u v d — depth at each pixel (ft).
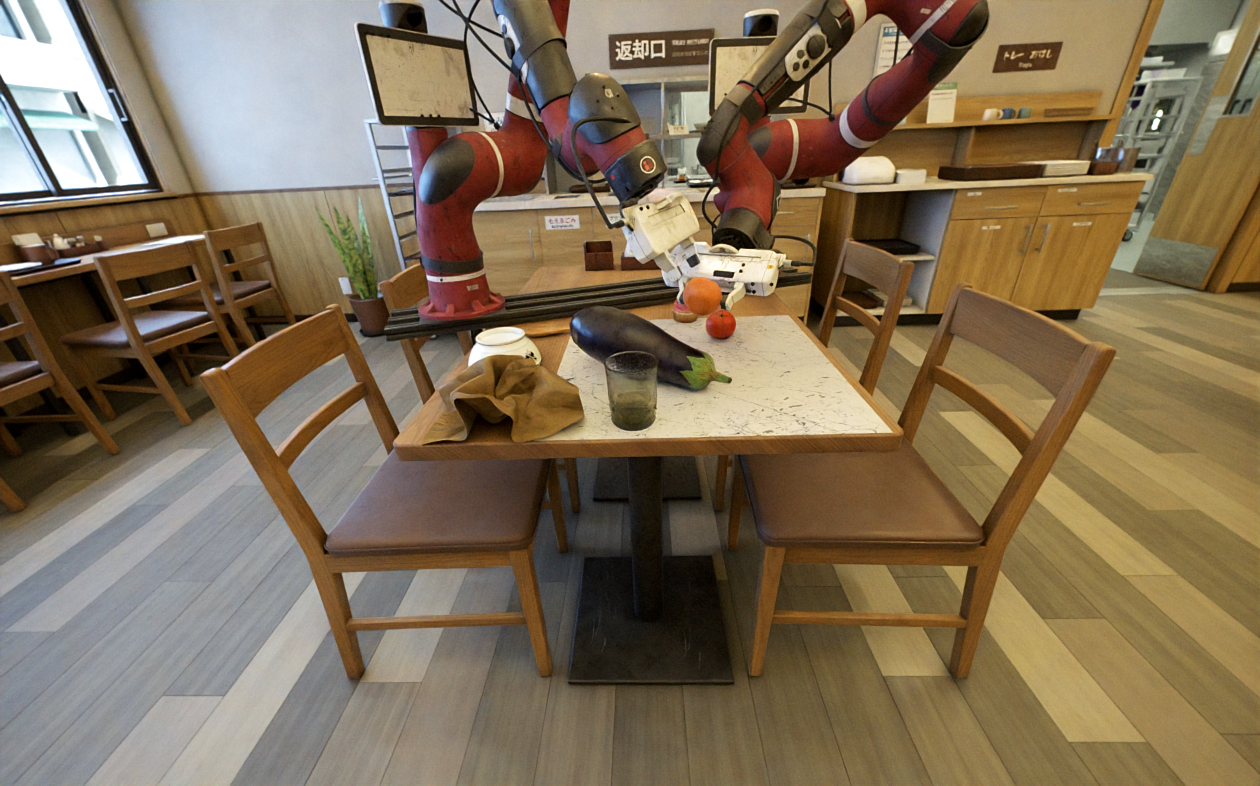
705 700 3.483
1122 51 9.170
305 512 3.015
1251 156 10.316
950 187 8.704
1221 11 18.795
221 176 10.617
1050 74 9.365
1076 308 9.725
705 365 2.570
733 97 2.639
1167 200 11.984
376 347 10.368
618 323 2.687
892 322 4.299
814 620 3.347
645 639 3.871
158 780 3.177
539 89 2.670
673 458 6.099
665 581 4.379
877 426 2.276
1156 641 3.732
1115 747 3.109
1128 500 5.145
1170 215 11.925
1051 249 9.215
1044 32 9.068
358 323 11.963
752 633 3.476
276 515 5.532
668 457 6.124
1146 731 3.183
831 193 9.968
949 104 9.280
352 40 9.413
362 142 10.232
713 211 9.075
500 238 9.407
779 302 4.105
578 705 3.490
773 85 2.597
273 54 9.553
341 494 5.829
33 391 6.092
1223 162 10.814
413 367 4.630
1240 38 10.451
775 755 3.151
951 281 9.544
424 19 3.097
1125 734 3.172
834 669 3.645
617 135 2.284
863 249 4.914
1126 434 6.243
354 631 3.582
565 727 3.360
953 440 6.291
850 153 3.689
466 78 3.447
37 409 7.887
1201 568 4.323
